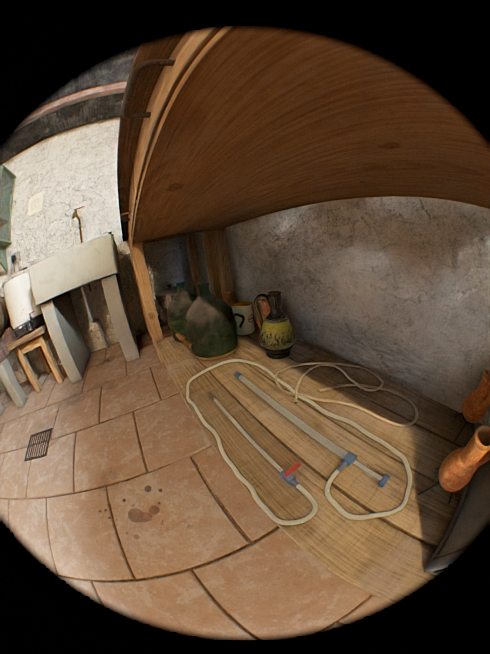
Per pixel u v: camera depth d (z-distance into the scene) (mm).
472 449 99
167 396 796
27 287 641
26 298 645
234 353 803
